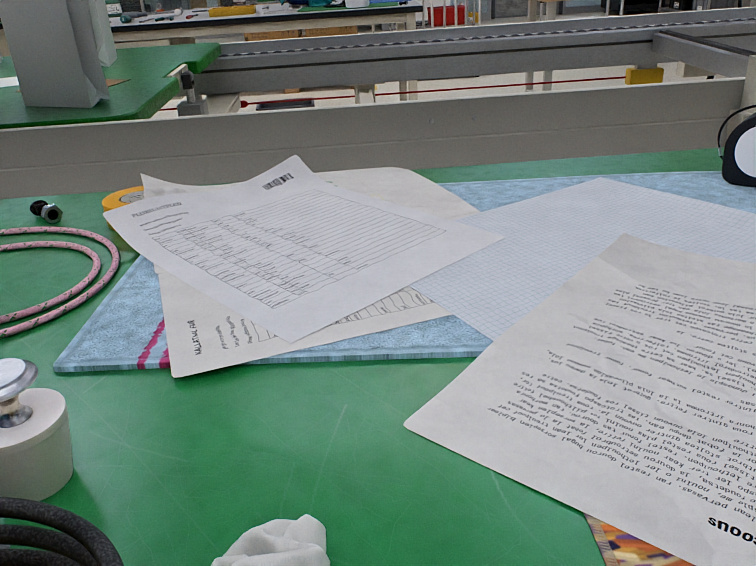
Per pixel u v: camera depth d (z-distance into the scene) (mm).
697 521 280
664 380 366
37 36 1143
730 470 305
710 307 425
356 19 2950
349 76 1931
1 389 292
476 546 277
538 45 1917
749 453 314
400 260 517
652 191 612
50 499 316
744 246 505
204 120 1084
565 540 277
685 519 281
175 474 326
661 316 421
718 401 349
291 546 260
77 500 314
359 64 1918
